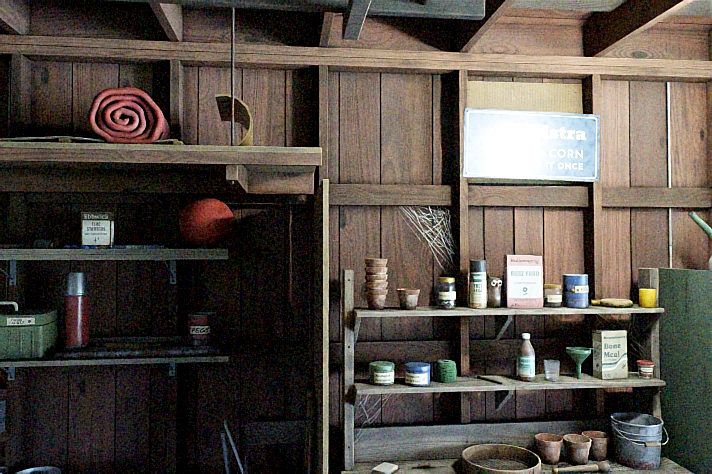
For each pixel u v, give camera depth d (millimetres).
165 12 2140
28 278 2413
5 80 2424
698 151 2771
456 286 2584
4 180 2290
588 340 2635
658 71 2660
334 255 2561
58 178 2313
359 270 2572
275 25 2537
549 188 2633
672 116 2761
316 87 2571
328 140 2571
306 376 2533
